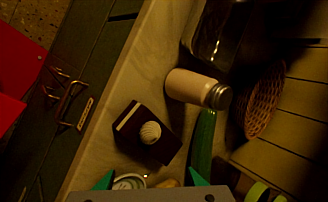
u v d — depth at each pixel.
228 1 0.359
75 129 0.349
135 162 0.334
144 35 0.272
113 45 0.345
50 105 0.552
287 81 0.517
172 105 0.349
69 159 0.327
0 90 0.876
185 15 0.307
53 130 0.444
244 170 0.525
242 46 0.435
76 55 0.519
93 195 0.130
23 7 0.850
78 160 0.274
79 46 0.526
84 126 0.325
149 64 0.292
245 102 0.423
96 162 0.285
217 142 0.493
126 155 0.317
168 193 0.132
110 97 0.269
